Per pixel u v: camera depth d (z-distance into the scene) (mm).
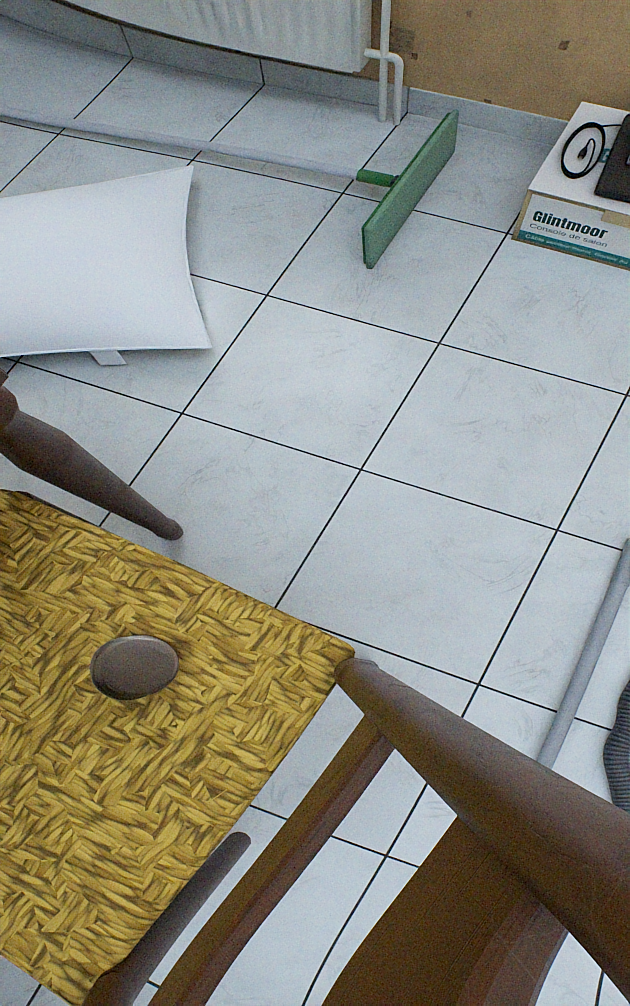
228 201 1286
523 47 1125
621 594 980
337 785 312
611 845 104
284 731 536
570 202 1080
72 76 1435
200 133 1355
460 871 150
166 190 1199
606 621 967
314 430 1117
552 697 961
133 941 491
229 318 1197
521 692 965
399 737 249
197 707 544
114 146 1354
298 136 1338
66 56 1456
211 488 1091
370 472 1088
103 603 575
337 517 1065
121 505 801
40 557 592
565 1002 833
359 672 437
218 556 1052
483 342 1158
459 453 1092
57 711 546
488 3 1084
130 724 541
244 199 1286
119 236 1128
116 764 531
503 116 1273
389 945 151
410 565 1034
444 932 135
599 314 1167
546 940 117
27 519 606
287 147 1329
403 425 1113
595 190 1054
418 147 1314
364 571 1034
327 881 892
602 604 986
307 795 355
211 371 1163
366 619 1009
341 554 1044
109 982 467
